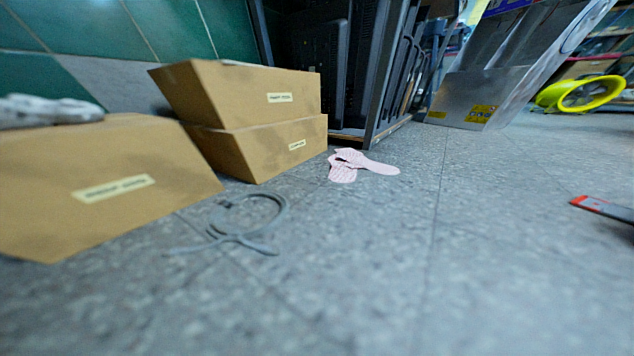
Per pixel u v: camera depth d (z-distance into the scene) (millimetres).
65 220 249
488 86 947
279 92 436
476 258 262
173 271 247
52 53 356
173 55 500
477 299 211
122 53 426
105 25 390
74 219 256
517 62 954
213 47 569
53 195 230
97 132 237
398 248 280
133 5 409
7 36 314
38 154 208
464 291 219
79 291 223
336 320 193
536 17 840
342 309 202
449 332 182
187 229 322
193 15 498
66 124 262
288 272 244
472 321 191
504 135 964
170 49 490
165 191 337
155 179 315
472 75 992
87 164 242
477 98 1009
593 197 407
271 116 451
